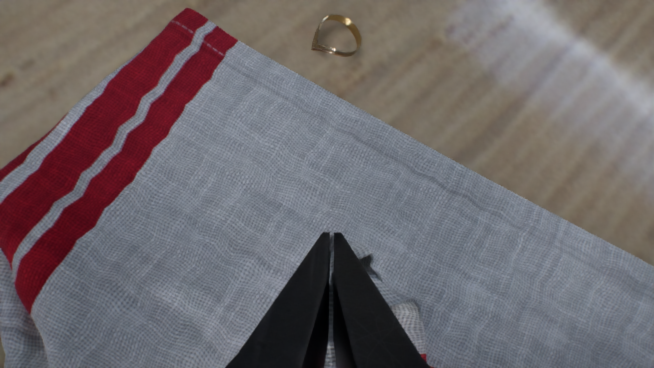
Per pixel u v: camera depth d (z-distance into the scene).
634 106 0.224
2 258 0.173
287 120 0.204
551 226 0.202
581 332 0.191
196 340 0.175
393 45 0.221
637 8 0.240
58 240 0.171
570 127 0.218
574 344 0.189
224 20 0.217
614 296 0.197
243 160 0.197
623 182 0.213
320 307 0.090
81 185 0.184
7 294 0.169
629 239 0.206
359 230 0.194
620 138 0.219
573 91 0.223
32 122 0.195
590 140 0.217
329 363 0.130
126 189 0.187
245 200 0.193
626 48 0.233
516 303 0.190
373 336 0.081
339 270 0.097
